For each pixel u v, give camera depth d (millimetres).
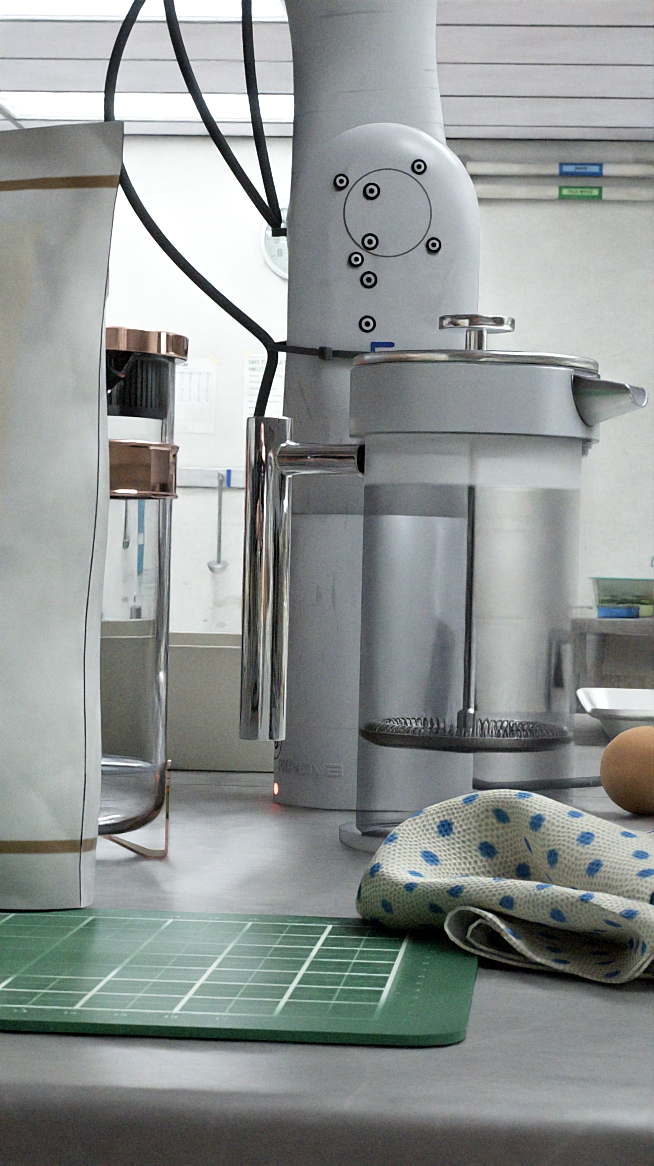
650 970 801
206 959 795
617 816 1329
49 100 9634
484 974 802
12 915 882
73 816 900
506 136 10127
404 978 768
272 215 1389
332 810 1323
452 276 1327
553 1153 603
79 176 907
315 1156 608
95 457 905
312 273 1324
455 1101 611
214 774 1528
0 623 889
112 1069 638
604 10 7801
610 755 1331
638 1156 602
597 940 838
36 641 893
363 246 1319
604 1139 603
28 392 895
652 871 813
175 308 10291
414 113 1396
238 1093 615
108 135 906
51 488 895
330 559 1327
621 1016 733
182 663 1550
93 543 936
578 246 10170
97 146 907
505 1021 720
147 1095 614
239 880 1023
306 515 1335
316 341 1325
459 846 870
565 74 8829
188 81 1361
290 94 9313
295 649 1340
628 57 8498
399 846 865
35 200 908
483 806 868
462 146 10203
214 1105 612
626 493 10159
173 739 1551
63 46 8556
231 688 1549
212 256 10279
